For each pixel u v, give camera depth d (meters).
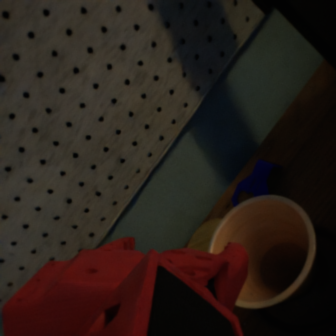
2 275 0.368
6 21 0.283
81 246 0.396
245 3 0.365
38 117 0.322
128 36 0.328
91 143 0.353
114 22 0.318
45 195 0.354
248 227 0.290
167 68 0.357
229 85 0.424
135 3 0.319
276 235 0.287
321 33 0.323
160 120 0.376
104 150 0.387
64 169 0.352
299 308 0.268
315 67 0.470
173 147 0.424
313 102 0.409
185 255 0.107
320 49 0.321
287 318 0.274
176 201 0.458
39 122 0.324
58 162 0.346
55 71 0.313
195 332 0.059
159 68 0.353
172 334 0.053
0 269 0.364
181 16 0.342
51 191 0.380
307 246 0.254
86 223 0.387
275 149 0.417
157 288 0.064
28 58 0.300
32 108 0.317
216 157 0.458
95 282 0.088
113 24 0.318
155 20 0.333
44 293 0.091
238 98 0.437
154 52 0.345
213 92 0.418
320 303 0.259
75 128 0.340
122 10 0.317
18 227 0.355
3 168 0.326
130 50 0.334
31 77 0.307
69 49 0.311
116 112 0.352
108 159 0.368
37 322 0.090
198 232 0.432
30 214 0.355
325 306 0.256
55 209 0.365
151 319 0.053
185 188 0.456
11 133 0.317
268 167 0.378
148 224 0.453
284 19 0.420
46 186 0.351
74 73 0.320
